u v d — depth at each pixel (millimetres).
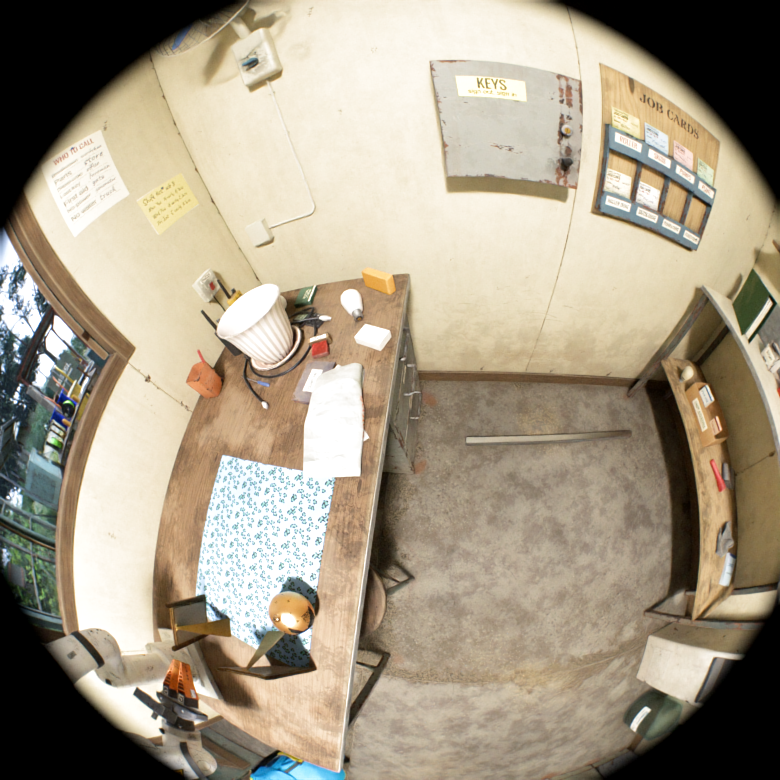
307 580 350
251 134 352
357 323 645
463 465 1146
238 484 465
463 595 845
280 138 389
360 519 399
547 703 398
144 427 450
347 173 518
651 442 942
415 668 680
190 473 505
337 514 409
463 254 735
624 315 753
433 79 214
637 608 533
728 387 467
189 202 443
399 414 768
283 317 543
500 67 145
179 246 476
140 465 424
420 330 1094
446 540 988
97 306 263
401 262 799
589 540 824
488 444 1162
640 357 922
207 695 163
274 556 378
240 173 469
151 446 469
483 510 1023
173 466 527
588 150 295
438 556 957
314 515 411
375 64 200
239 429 543
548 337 990
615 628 527
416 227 671
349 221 668
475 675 611
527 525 944
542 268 708
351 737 421
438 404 1332
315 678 243
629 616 529
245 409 571
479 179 494
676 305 579
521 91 192
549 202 494
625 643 444
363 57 176
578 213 488
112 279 287
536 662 575
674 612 385
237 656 260
